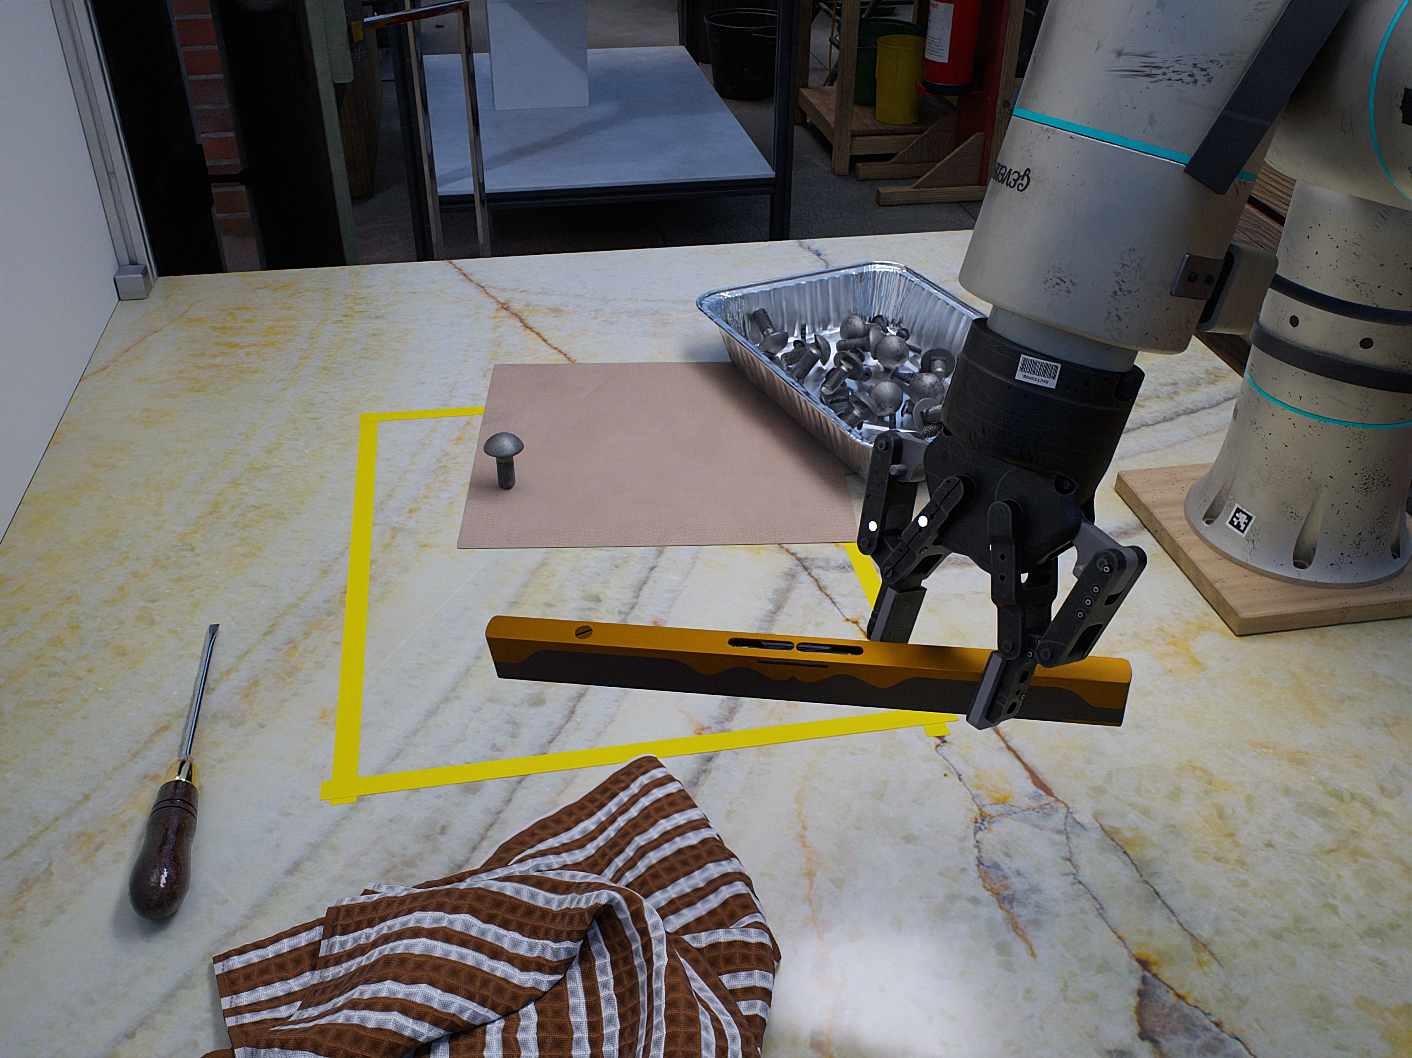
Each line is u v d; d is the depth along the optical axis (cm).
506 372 120.2
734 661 61.0
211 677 83.8
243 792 75.3
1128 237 48.0
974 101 385.6
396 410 114.0
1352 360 83.1
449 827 73.2
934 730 80.3
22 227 107.0
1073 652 54.7
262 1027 60.9
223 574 93.3
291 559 95.0
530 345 125.2
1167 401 116.9
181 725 80.0
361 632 87.9
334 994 61.1
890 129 407.3
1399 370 82.8
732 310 122.9
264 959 64.9
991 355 52.5
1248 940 67.3
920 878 70.5
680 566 94.7
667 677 62.7
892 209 383.3
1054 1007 63.8
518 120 373.9
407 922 62.3
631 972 60.5
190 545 96.3
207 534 97.6
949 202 388.7
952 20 363.2
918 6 438.3
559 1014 60.3
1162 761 78.3
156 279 137.2
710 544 97.0
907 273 127.8
